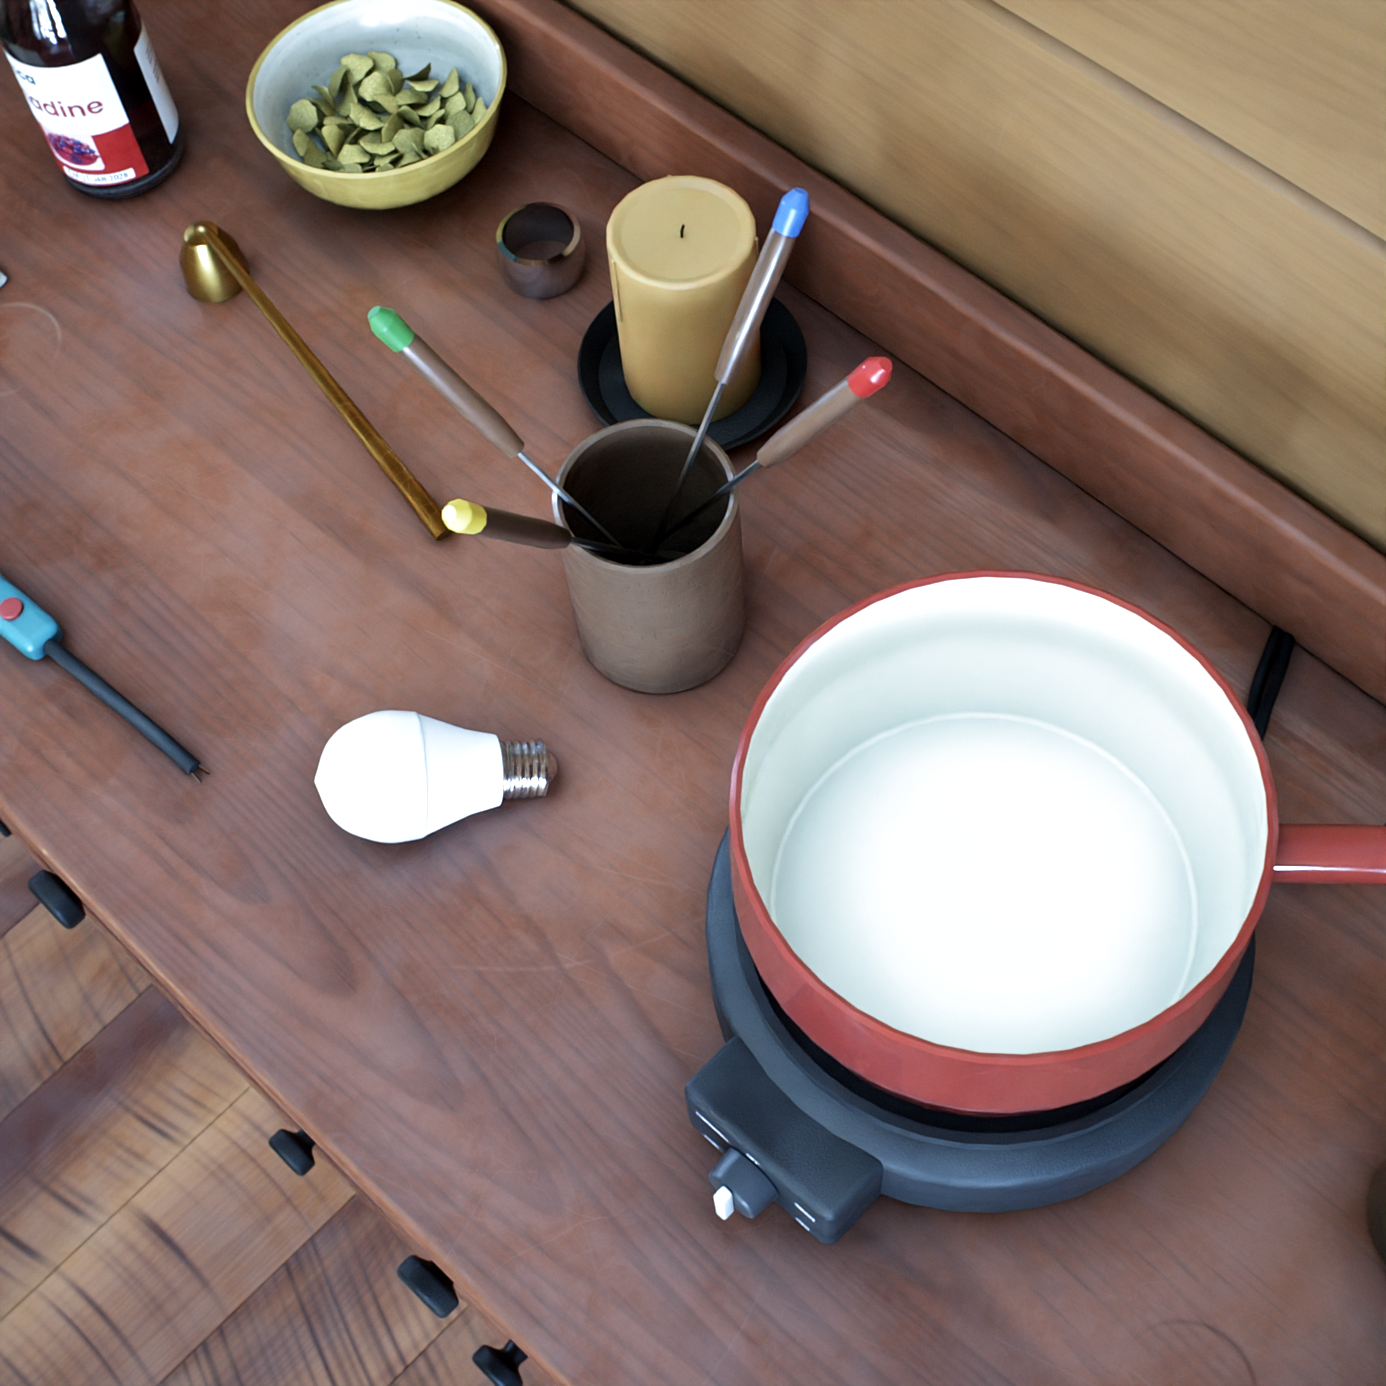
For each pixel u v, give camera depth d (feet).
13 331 3.490
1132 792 2.702
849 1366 2.603
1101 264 2.921
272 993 2.883
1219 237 2.689
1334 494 2.892
